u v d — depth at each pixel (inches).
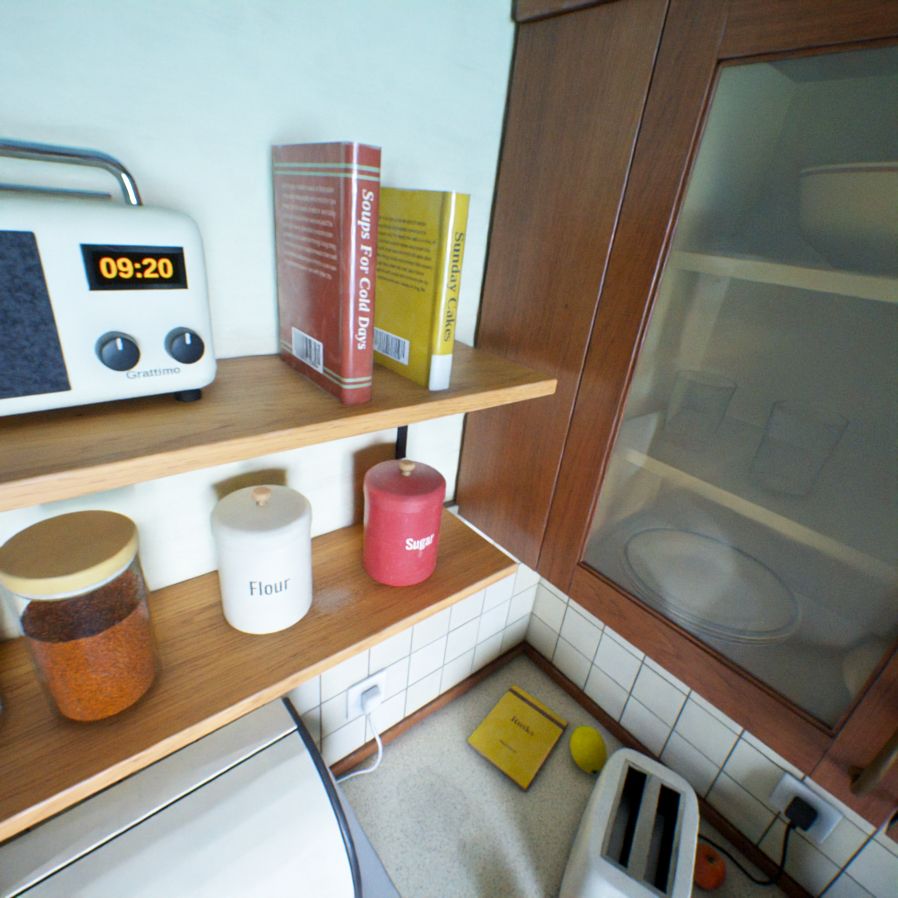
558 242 24.78
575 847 33.02
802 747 20.63
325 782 24.00
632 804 36.16
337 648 22.36
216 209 19.59
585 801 39.70
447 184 25.69
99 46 15.74
